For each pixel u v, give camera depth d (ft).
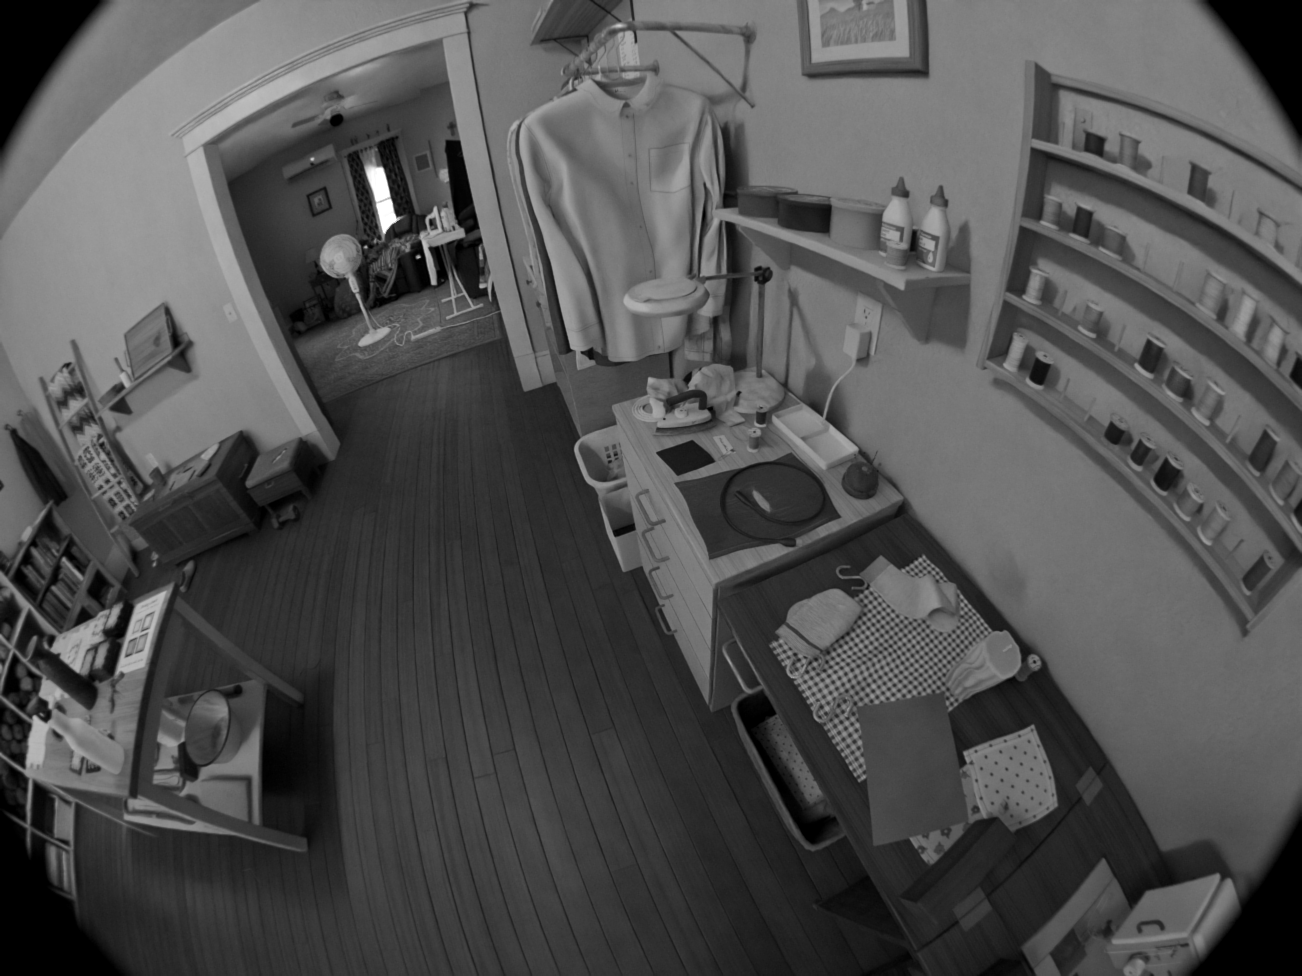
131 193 2.692
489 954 2.231
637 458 3.341
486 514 6.456
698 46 2.693
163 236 3.660
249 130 7.312
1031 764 1.313
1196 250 0.543
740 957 2.212
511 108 5.426
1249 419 0.507
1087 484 1.367
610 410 6.639
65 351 3.075
